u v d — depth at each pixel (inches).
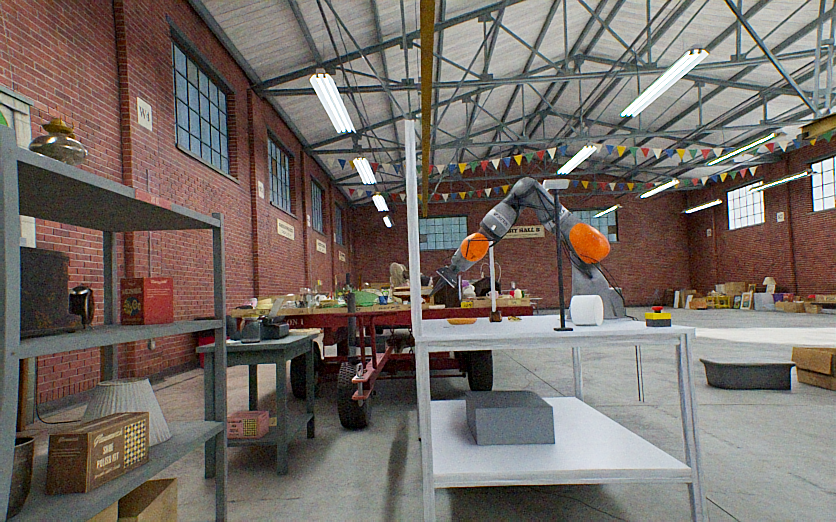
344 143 643.39
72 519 47.19
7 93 173.55
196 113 334.32
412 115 594.23
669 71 305.32
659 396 176.12
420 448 124.70
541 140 587.18
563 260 1000.65
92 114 220.03
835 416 150.61
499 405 95.15
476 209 1010.61
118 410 67.15
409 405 173.08
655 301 991.47
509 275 1002.76
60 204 59.76
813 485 100.56
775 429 135.51
